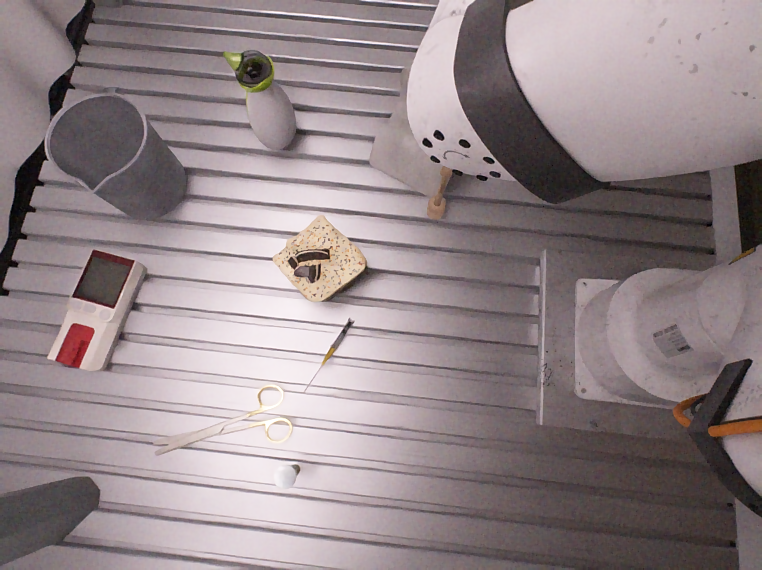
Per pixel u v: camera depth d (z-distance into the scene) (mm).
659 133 136
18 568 467
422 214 565
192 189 573
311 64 631
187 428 501
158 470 491
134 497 484
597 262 531
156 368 519
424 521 478
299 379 515
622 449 496
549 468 491
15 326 542
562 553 470
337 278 501
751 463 219
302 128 595
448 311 546
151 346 524
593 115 143
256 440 498
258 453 506
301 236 515
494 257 563
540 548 472
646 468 491
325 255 501
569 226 560
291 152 587
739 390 247
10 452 495
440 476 498
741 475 232
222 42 629
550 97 147
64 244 556
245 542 473
